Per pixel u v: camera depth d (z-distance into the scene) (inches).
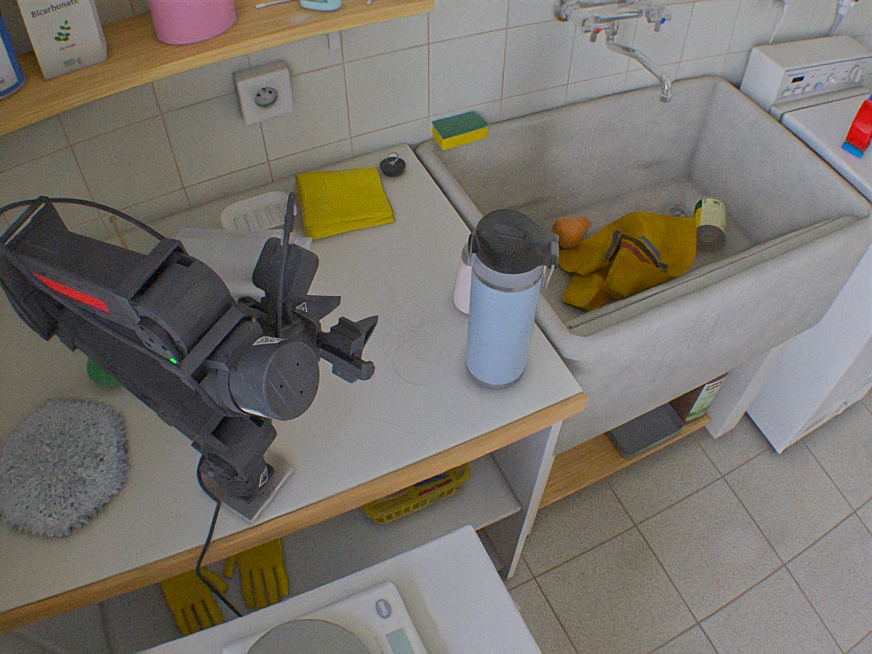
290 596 44.57
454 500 49.63
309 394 20.96
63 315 24.50
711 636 57.52
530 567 62.51
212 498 29.26
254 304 26.18
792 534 63.90
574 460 67.64
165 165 40.39
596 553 63.36
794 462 69.36
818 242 42.53
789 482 67.81
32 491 29.56
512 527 53.52
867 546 62.40
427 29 41.83
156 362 26.12
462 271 35.76
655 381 44.36
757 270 40.63
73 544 28.54
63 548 28.35
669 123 57.16
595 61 50.12
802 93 55.27
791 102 55.19
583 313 52.73
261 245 37.27
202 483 28.78
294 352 20.26
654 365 42.10
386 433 33.10
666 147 59.42
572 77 50.39
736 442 71.16
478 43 44.37
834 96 56.73
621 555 63.18
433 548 30.17
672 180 63.42
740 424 72.63
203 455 28.35
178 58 28.68
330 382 34.95
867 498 66.07
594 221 59.52
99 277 20.51
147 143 38.62
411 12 32.30
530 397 34.55
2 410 33.06
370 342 36.64
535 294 29.56
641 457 68.19
